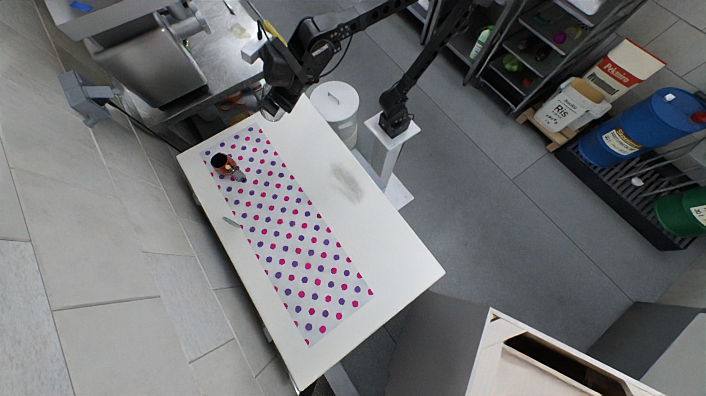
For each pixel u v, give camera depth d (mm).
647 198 1658
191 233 823
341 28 471
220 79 1052
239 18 1172
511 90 2096
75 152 576
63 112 625
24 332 310
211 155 922
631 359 1257
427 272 789
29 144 481
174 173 996
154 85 896
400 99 764
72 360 335
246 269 790
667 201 1576
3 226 359
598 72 1655
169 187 883
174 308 553
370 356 1453
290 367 703
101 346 376
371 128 960
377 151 1132
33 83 594
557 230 1704
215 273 805
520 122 1973
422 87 2103
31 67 624
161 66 861
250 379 639
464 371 719
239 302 829
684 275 1594
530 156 1891
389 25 2341
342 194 874
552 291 1575
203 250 826
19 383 281
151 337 459
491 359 721
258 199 865
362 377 1419
